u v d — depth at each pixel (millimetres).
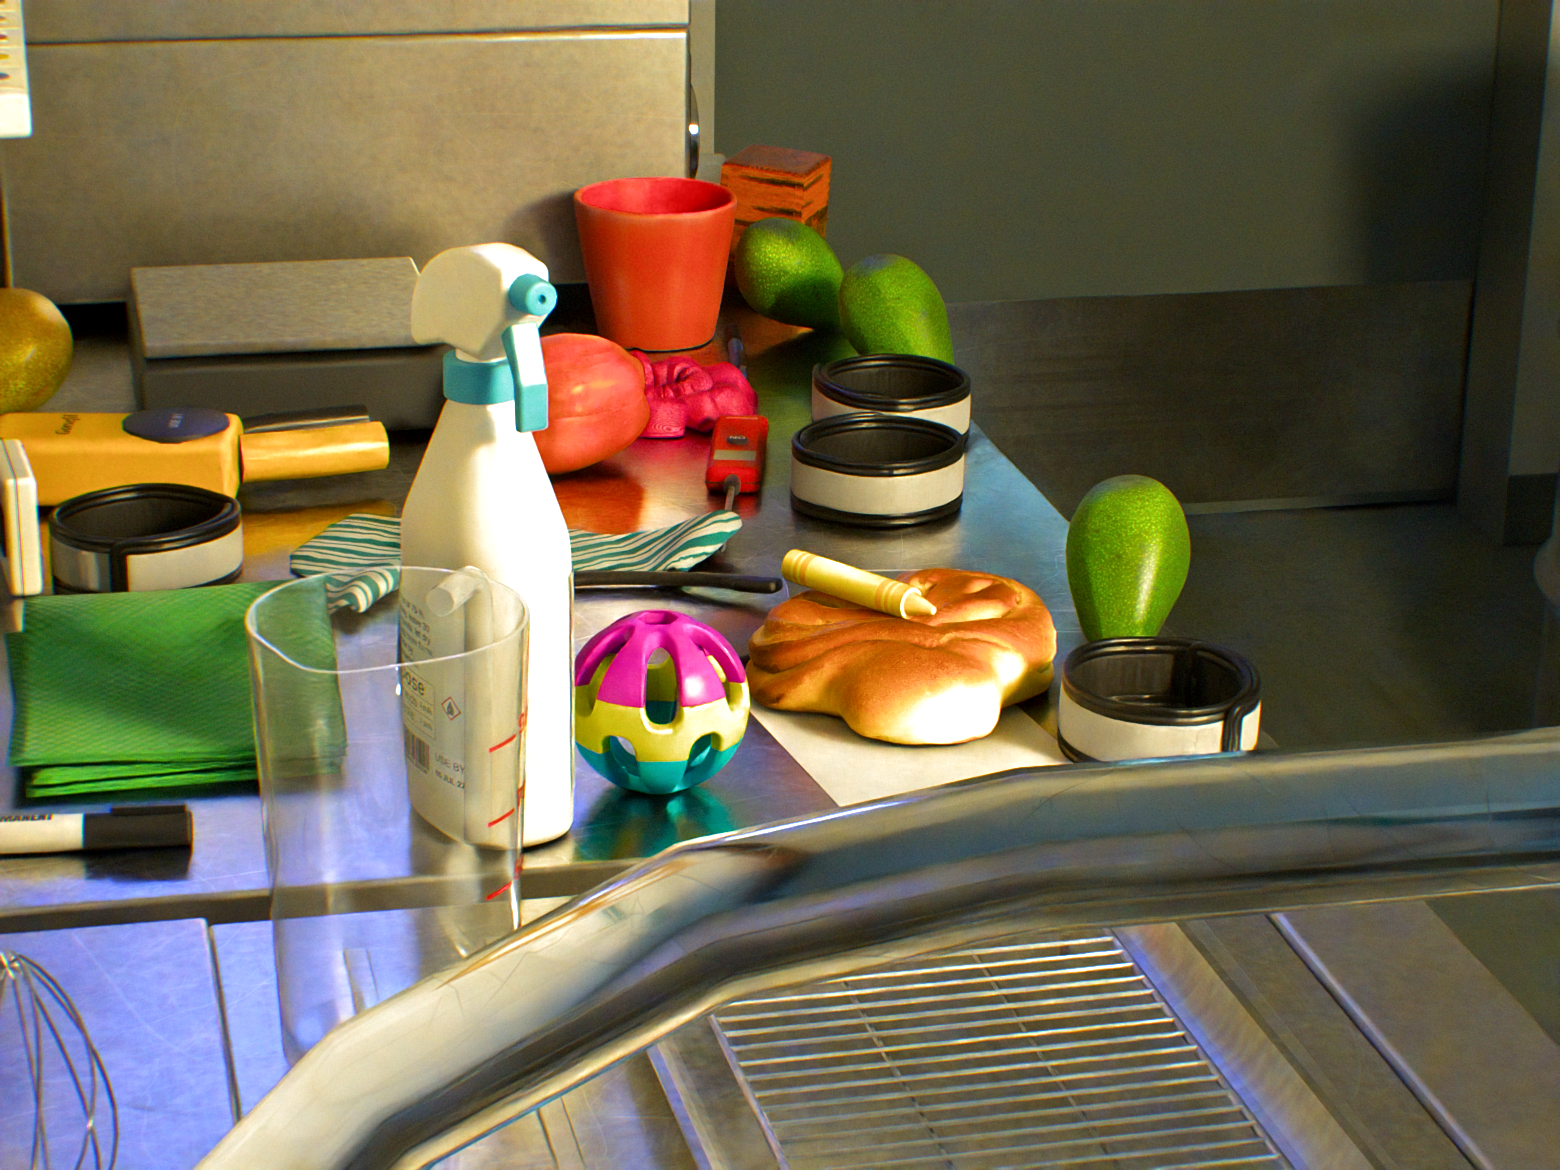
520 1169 1218
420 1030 420
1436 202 4559
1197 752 1544
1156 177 4453
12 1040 1295
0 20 1640
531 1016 419
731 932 420
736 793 1532
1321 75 4457
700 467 1982
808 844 425
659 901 421
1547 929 3449
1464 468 4683
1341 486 4674
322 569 1795
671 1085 1232
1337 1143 1210
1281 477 4648
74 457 1868
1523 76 4421
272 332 1999
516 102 2248
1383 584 4423
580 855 1465
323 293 2084
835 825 428
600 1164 1223
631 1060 1298
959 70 4339
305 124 2221
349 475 1955
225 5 2182
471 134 2249
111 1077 1269
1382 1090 1286
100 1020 1312
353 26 2206
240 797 1517
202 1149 1219
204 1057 1285
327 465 1912
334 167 2235
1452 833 439
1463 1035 1321
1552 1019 3260
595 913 423
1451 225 4576
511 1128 1246
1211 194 4480
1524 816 442
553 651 1443
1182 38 4394
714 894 421
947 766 1564
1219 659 1606
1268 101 4452
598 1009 419
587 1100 1267
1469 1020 1334
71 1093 1257
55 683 1604
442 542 1429
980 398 4503
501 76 2240
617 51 2252
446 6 2215
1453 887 444
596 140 2270
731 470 1931
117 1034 1301
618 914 422
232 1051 1299
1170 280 4509
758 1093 1232
